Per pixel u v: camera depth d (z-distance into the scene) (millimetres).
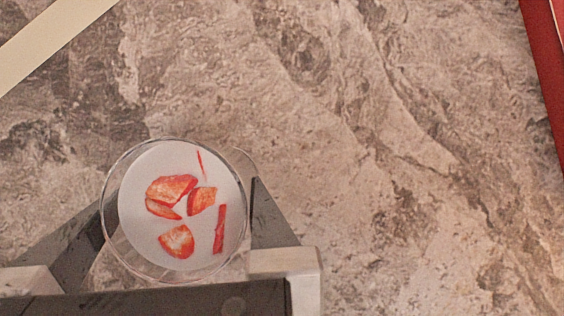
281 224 114
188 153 141
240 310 72
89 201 257
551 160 237
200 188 136
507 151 239
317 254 96
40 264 105
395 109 241
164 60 248
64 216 259
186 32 246
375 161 244
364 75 241
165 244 141
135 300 79
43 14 251
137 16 247
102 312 77
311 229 249
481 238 243
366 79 241
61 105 254
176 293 80
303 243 250
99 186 256
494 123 238
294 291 94
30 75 254
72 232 120
